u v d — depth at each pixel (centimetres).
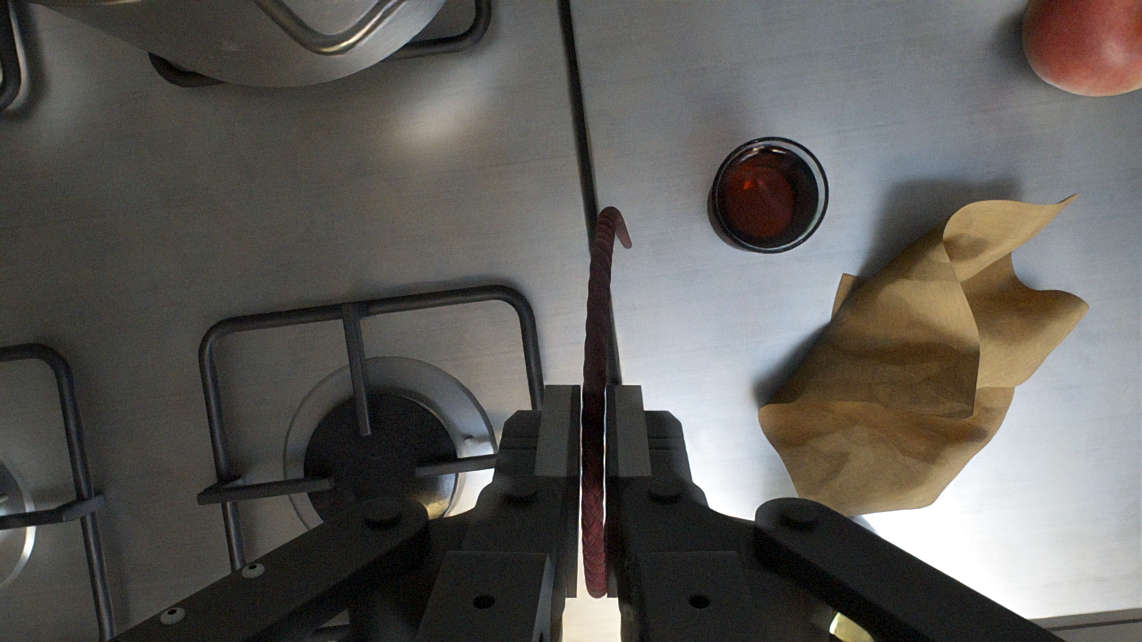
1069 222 54.9
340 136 58.4
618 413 15.7
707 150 55.4
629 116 55.5
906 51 54.6
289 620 10.6
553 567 11.8
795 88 55.0
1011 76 54.5
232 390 59.9
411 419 57.0
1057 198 54.9
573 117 57.8
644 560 10.8
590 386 16.5
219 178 58.9
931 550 56.7
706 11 54.8
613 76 55.3
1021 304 52.6
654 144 55.5
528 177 58.1
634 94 55.3
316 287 59.2
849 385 50.8
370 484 57.3
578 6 55.1
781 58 54.9
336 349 59.4
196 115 58.7
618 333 56.4
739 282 55.9
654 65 55.2
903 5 54.4
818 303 55.8
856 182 55.2
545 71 57.6
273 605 10.7
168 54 46.0
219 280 59.4
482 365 59.1
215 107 58.6
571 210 58.2
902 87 54.7
